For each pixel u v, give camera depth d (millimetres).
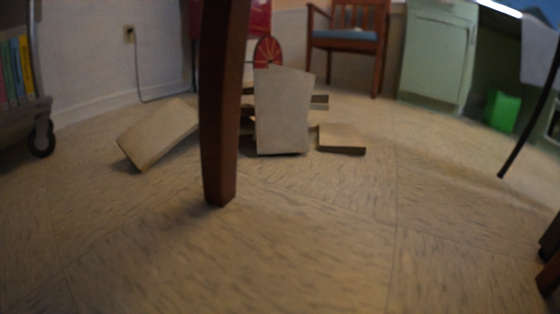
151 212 239
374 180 332
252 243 210
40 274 108
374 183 323
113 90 850
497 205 244
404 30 1098
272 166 367
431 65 989
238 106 212
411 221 236
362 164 385
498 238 177
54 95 562
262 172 347
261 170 353
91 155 382
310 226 236
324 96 471
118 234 195
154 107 849
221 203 254
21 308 63
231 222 237
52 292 100
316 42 1315
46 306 84
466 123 949
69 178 285
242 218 245
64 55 543
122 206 241
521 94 871
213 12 147
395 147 477
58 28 460
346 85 1856
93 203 235
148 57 973
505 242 167
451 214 240
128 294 133
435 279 152
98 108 797
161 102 959
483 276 135
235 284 163
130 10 750
